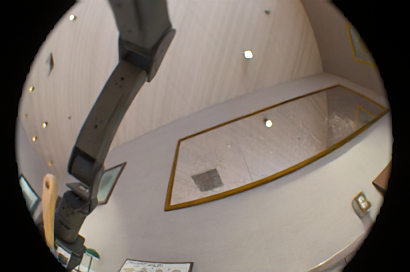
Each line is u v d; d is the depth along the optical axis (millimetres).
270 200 708
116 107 223
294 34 1622
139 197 1129
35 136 2247
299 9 1351
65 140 2419
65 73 1720
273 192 739
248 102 1851
